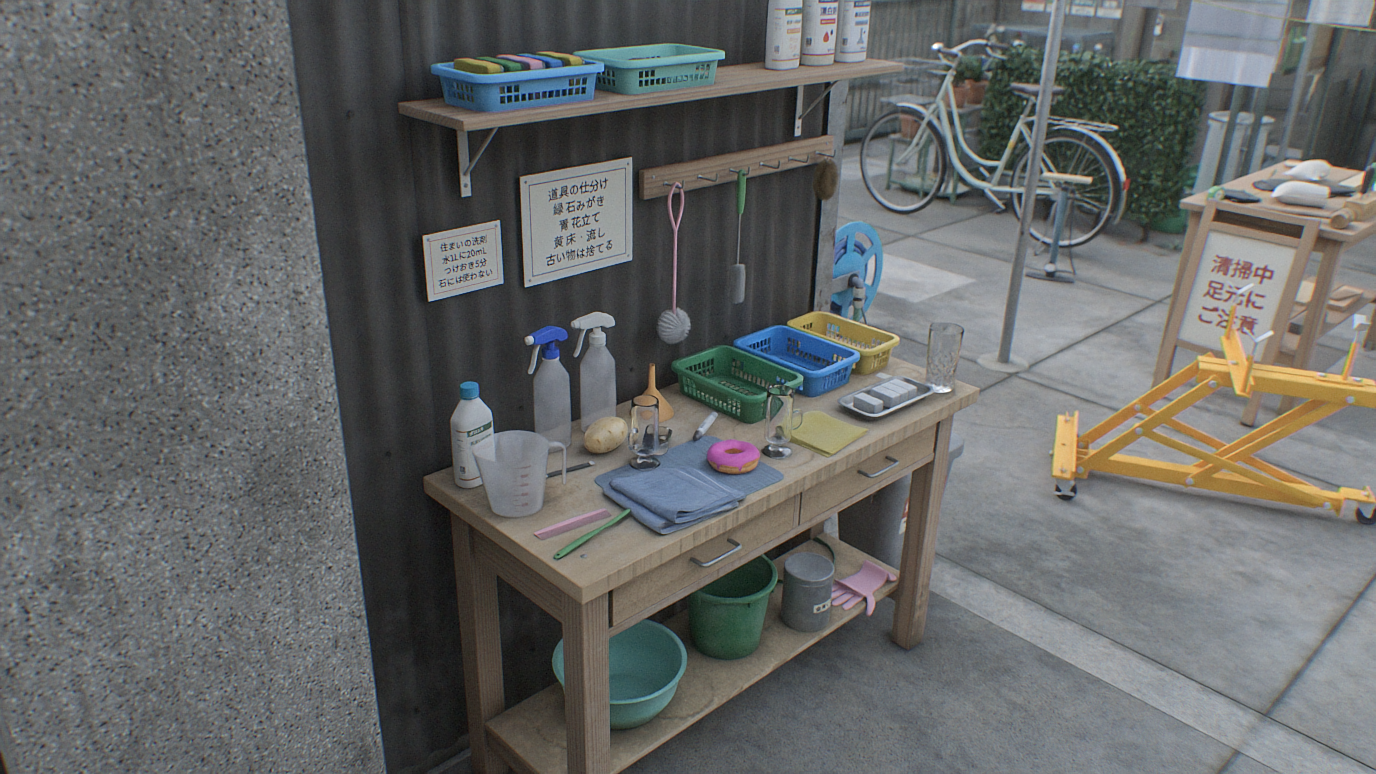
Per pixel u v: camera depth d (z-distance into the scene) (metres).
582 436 2.216
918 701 2.594
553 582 1.789
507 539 1.866
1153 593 3.033
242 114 1.086
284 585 1.300
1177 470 3.531
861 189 7.377
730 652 2.432
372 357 1.896
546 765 2.132
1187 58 3.922
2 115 0.941
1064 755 2.438
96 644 1.157
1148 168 6.078
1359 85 7.842
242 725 1.322
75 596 1.124
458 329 2.017
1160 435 3.434
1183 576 3.115
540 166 2.016
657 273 2.328
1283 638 2.855
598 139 2.095
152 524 1.158
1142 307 5.266
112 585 1.148
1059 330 4.946
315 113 1.688
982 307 5.213
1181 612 2.952
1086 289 5.501
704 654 2.461
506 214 1.998
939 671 2.699
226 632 1.265
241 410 1.188
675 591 1.977
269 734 1.355
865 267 3.072
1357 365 4.636
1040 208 7.008
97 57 0.979
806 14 2.256
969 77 7.235
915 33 8.994
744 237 2.505
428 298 1.927
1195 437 3.565
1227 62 3.829
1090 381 4.410
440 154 1.860
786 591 2.536
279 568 1.288
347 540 1.344
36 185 0.977
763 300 2.628
